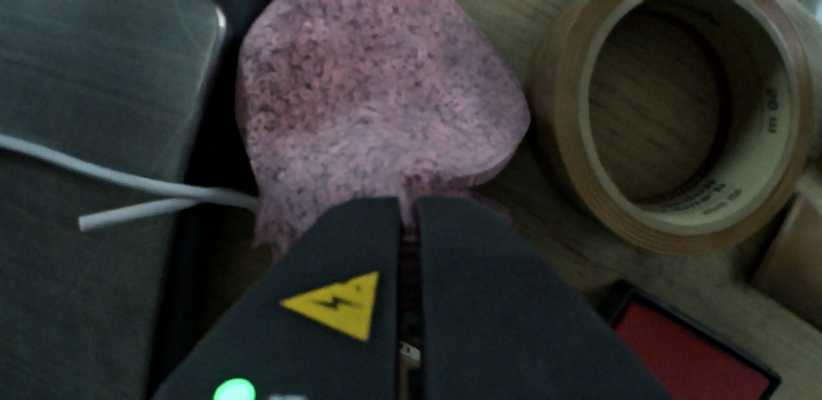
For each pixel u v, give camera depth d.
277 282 0.082
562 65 0.126
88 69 0.120
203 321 0.218
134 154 0.132
